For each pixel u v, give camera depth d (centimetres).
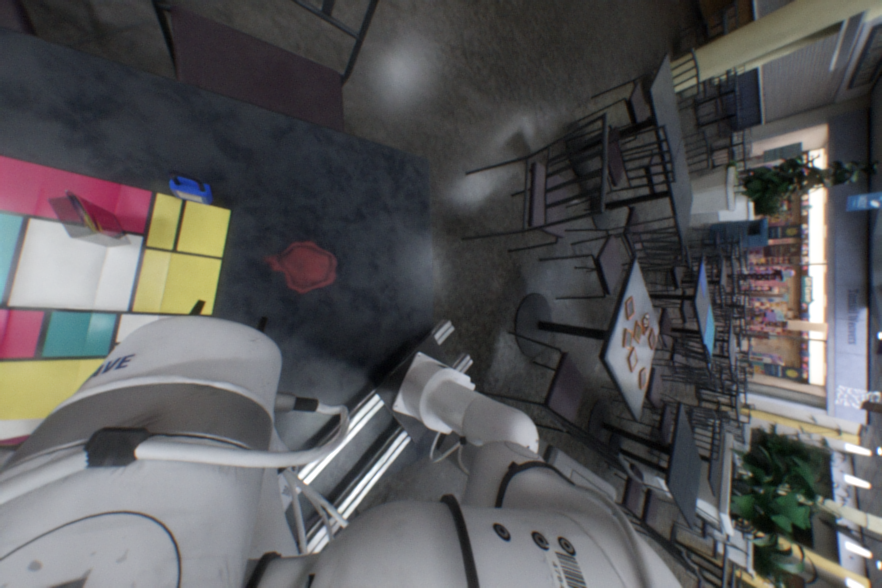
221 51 62.4
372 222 56.3
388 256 58.6
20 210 29.9
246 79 65.3
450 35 167.4
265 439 11.8
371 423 56.0
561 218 162.9
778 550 398.2
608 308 327.9
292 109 71.6
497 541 11.0
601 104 315.7
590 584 11.1
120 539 6.7
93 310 33.1
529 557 11.0
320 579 8.9
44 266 30.9
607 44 327.6
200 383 10.5
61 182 31.6
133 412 8.8
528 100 221.0
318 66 75.7
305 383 48.1
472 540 10.4
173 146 37.6
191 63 59.2
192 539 7.5
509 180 204.8
